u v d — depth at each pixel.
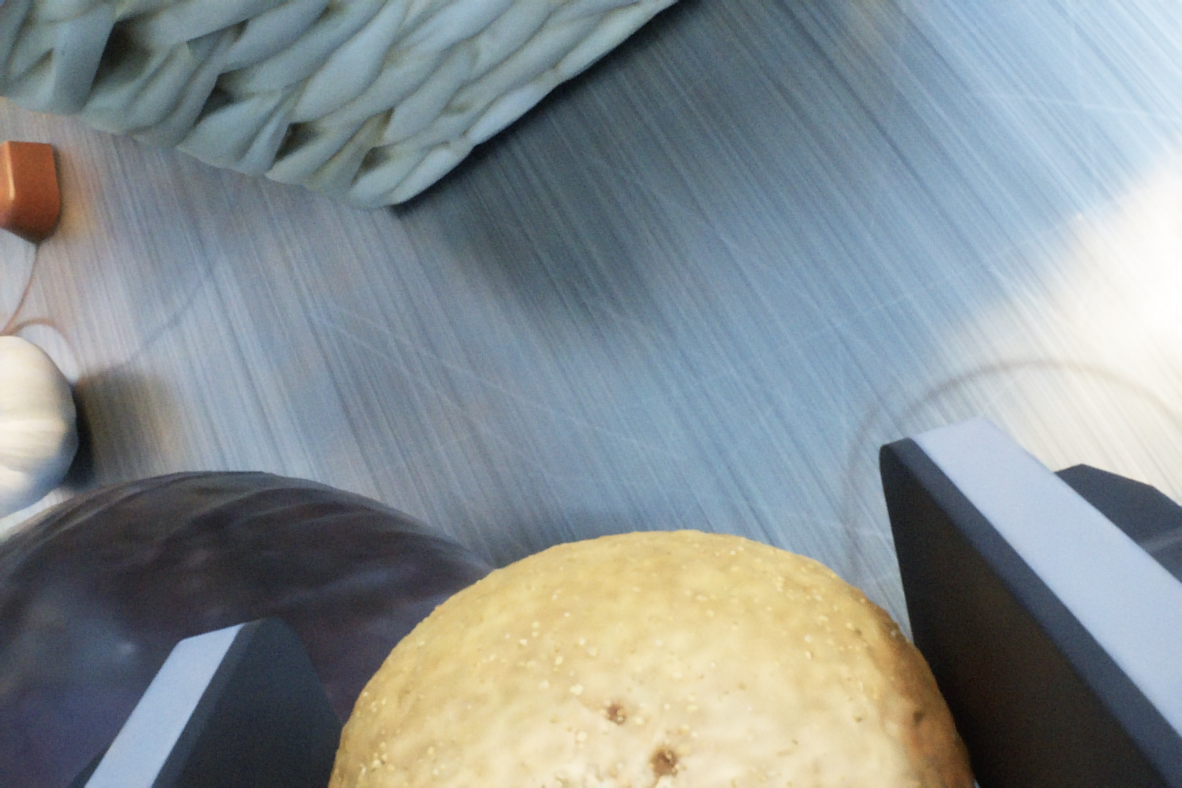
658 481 0.187
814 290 0.179
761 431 0.179
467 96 0.199
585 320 0.199
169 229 0.262
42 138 0.301
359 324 0.226
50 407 0.245
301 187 0.241
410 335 0.218
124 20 0.142
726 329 0.185
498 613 0.055
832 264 0.178
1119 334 0.154
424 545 0.136
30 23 0.133
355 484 0.219
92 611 0.104
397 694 0.055
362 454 0.220
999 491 0.051
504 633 0.053
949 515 0.051
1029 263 0.162
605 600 0.053
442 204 0.220
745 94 0.191
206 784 0.051
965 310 0.166
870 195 0.176
